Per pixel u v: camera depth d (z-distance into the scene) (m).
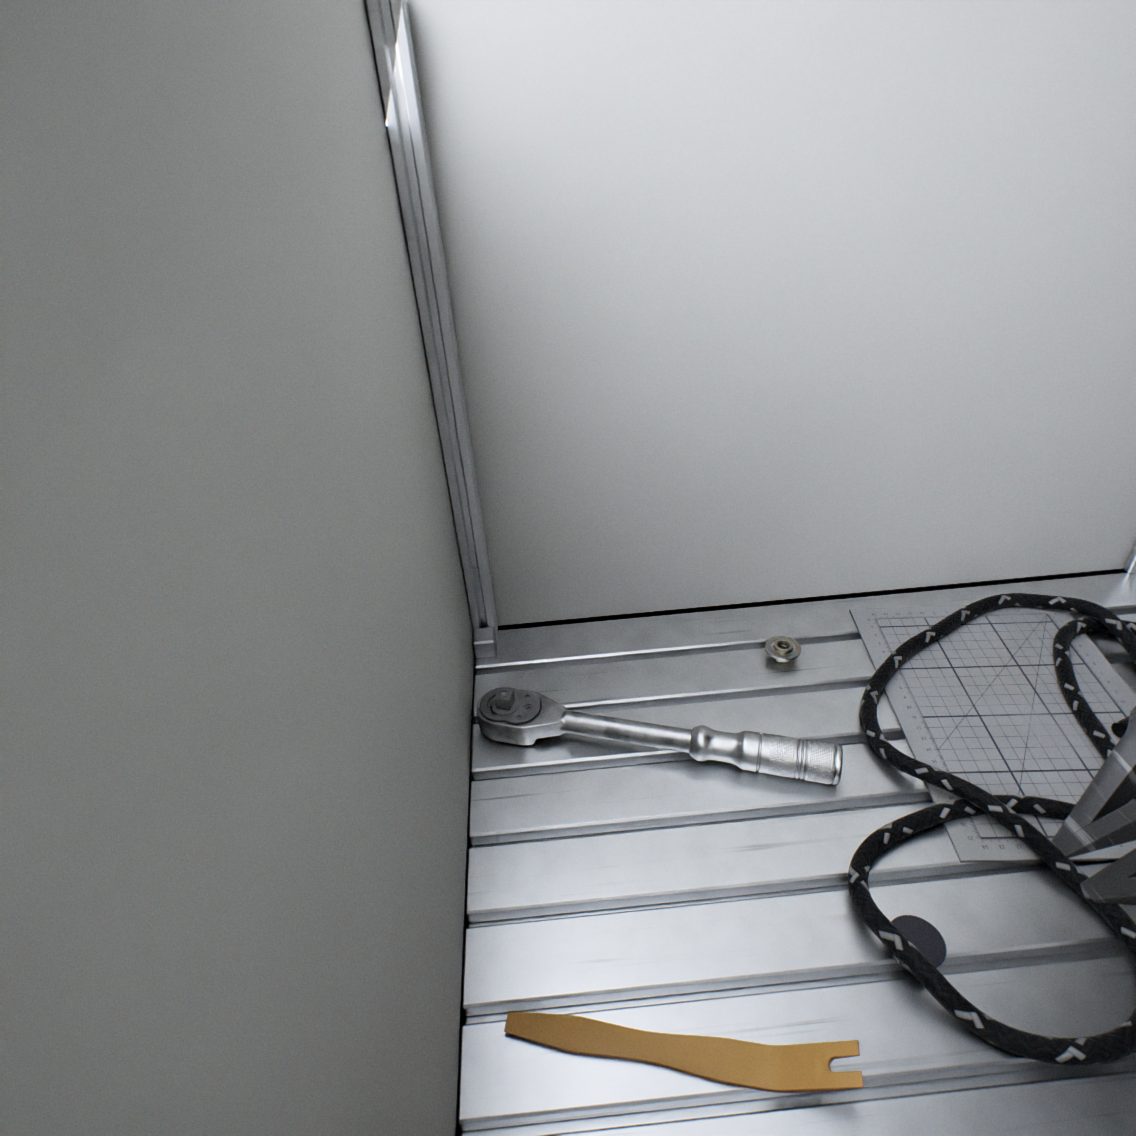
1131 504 0.641
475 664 0.630
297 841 0.190
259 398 0.191
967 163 0.477
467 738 0.544
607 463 0.581
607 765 0.548
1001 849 0.465
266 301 0.202
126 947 0.115
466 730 0.542
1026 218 0.499
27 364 0.104
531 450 0.570
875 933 0.415
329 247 0.275
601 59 0.431
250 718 0.168
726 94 0.445
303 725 0.202
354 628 0.262
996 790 0.499
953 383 0.564
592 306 0.511
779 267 0.505
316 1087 0.188
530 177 0.463
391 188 0.426
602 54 0.430
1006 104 0.459
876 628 0.633
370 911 0.250
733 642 0.633
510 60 0.428
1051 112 0.463
